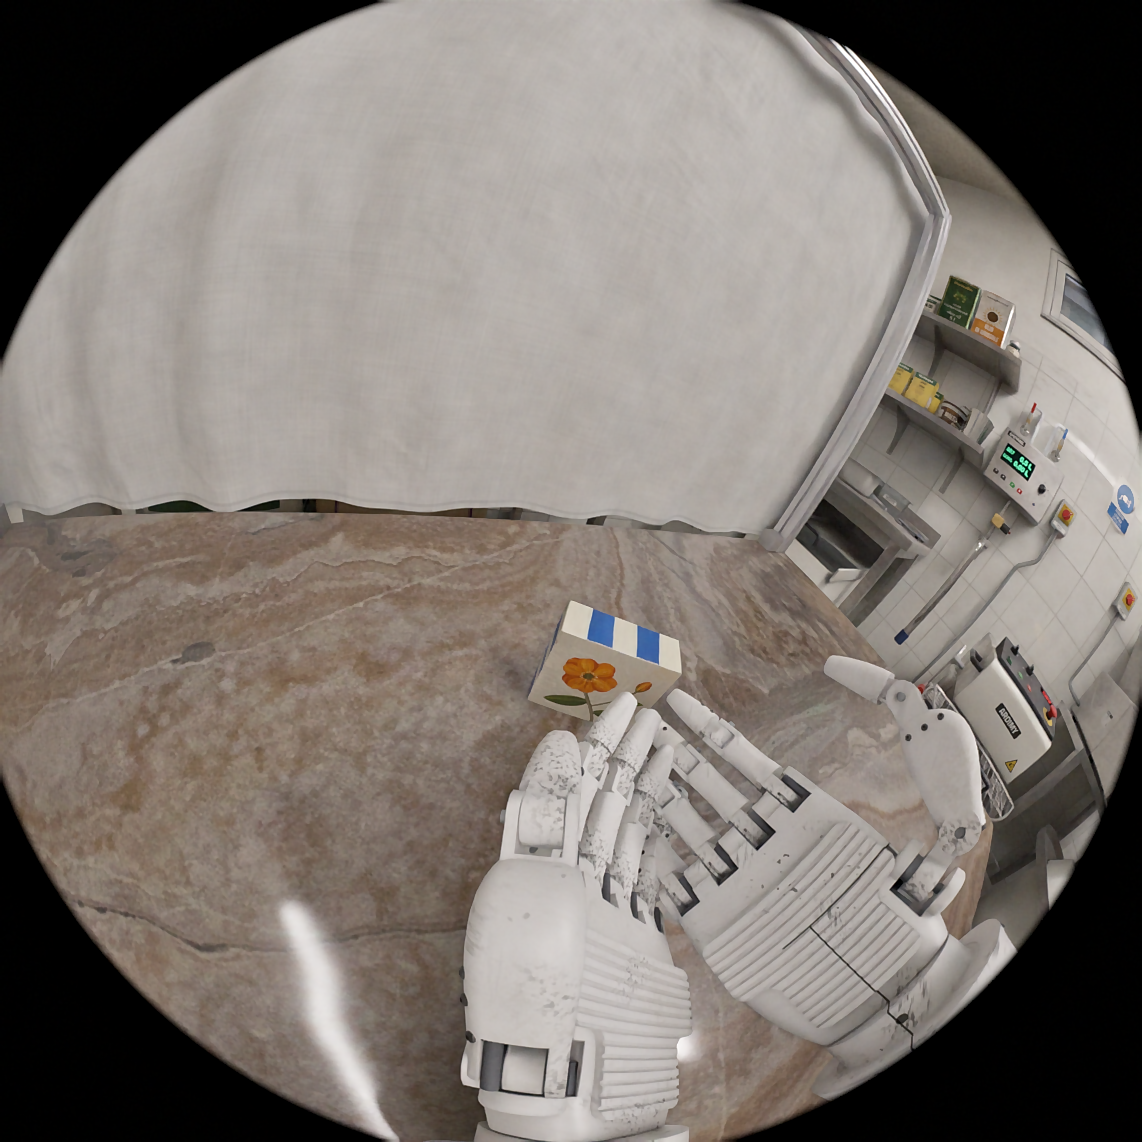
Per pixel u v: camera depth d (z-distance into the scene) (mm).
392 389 310
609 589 413
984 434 732
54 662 98
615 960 63
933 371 956
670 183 242
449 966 115
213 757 145
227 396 233
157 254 113
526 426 411
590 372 384
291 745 177
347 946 104
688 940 150
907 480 1174
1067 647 473
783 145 205
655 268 308
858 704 392
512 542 423
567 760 78
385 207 195
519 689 274
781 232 298
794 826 97
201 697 167
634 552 497
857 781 284
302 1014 60
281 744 174
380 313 258
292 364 262
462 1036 82
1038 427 540
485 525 432
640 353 376
